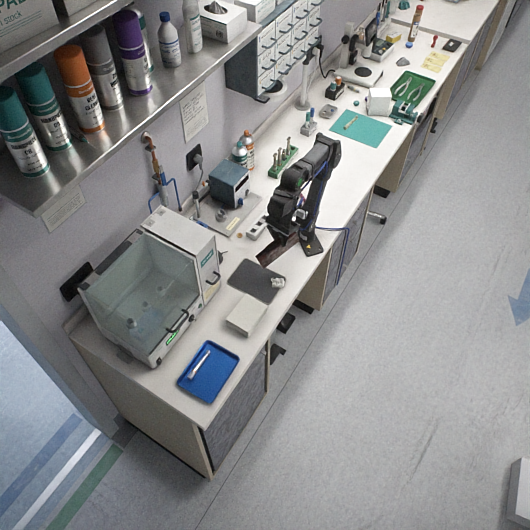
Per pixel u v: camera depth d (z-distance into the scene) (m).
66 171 1.126
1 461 2.291
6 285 1.352
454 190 3.364
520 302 2.810
